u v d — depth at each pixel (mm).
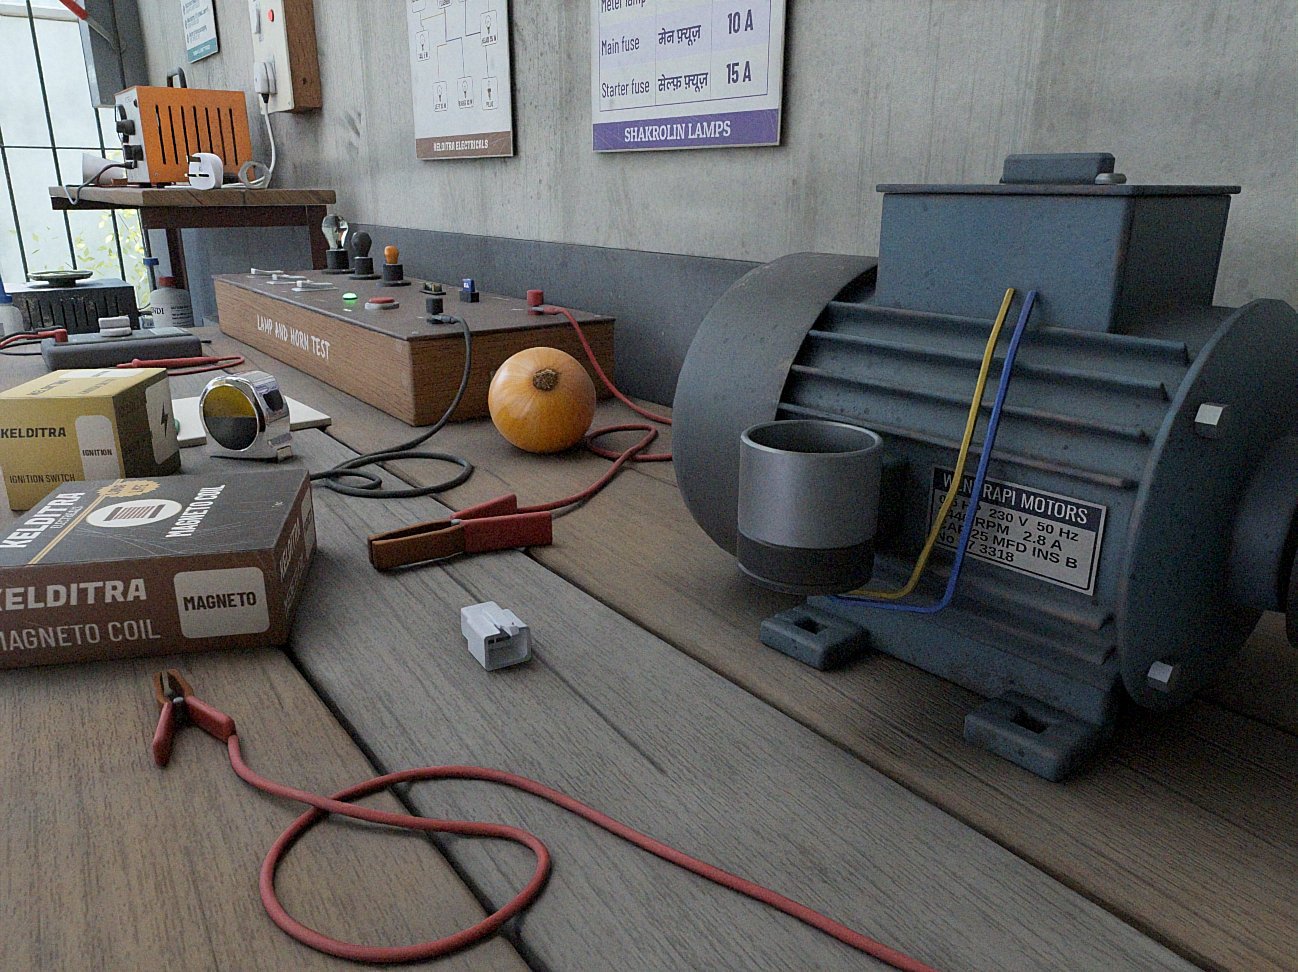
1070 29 539
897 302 370
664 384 909
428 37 1156
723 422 406
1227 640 336
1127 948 250
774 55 711
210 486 478
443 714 359
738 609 448
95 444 572
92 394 567
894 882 273
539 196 1031
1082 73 538
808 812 304
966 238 342
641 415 823
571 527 554
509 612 407
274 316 1048
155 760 324
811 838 292
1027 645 341
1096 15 526
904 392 346
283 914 256
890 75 642
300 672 410
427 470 663
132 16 2442
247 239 1997
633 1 832
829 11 673
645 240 893
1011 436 320
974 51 589
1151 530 286
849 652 399
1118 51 520
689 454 426
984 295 341
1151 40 506
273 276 1142
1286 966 244
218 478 491
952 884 273
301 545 469
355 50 1362
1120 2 515
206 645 405
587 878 275
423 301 976
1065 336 318
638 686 379
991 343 323
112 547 398
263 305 1075
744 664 397
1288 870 279
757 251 775
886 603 336
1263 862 282
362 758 332
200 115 1612
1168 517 286
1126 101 522
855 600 340
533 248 1060
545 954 249
